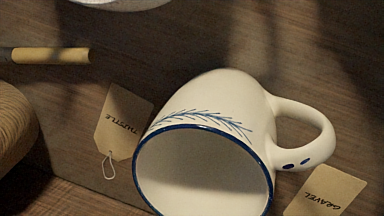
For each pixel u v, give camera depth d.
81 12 0.297
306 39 0.259
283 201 0.346
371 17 0.240
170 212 0.243
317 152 0.190
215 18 0.269
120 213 0.404
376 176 0.304
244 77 0.255
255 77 0.286
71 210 0.392
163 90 0.316
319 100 0.281
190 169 0.279
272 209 0.356
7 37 0.331
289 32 0.260
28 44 0.329
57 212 0.386
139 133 0.349
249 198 0.244
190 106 0.210
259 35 0.267
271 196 0.203
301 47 0.263
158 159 0.257
